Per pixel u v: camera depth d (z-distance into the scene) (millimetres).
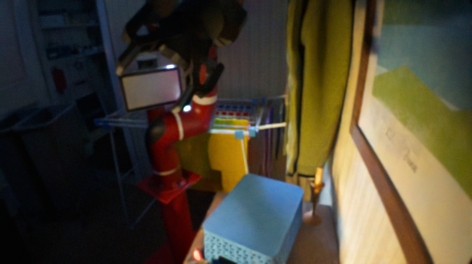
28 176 1497
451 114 184
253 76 1526
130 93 907
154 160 1033
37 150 1429
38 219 1760
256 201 623
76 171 1719
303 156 743
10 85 1692
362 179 463
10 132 1349
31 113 1743
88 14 2656
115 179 2294
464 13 154
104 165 2557
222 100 1599
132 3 1511
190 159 1366
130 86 899
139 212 1864
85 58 2874
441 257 172
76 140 1770
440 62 201
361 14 513
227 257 536
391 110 318
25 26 1729
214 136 1264
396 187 286
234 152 1277
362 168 469
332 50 628
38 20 1880
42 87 1975
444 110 195
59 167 1523
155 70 930
